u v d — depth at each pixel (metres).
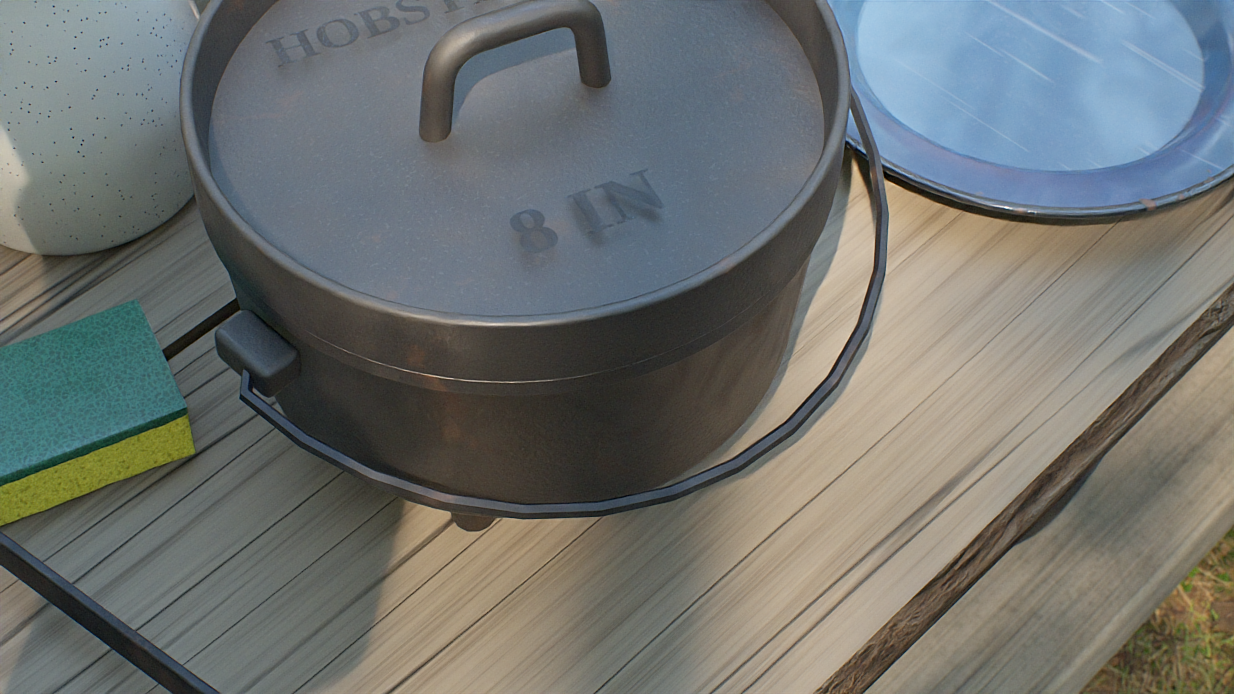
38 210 0.901
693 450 0.789
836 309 0.904
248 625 0.804
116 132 0.887
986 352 0.889
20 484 0.822
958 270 0.918
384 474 0.733
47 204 0.899
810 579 0.817
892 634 0.810
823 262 0.921
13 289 0.911
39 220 0.905
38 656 0.794
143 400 0.839
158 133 0.901
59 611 0.807
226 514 0.836
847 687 0.800
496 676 0.790
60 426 0.831
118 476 0.842
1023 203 0.912
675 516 0.836
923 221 0.937
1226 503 1.439
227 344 0.749
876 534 0.831
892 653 0.814
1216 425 1.480
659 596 0.812
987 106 0.979
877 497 0.842
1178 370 0.903
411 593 0.813
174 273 0.917
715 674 0.791
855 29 1.011
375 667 0.792
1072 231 0.933
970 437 0.861
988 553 0.840
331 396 0.763
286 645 0.798
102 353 0.854
